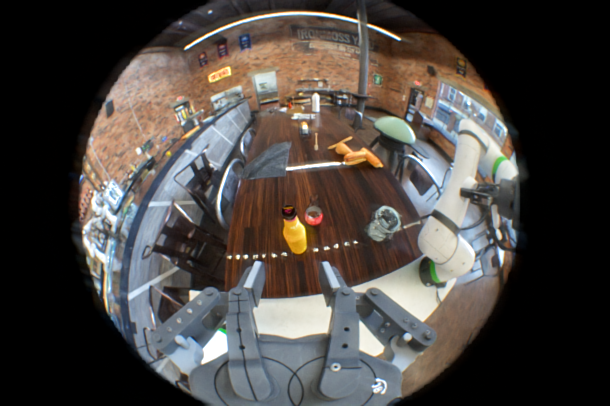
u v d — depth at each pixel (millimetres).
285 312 331
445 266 182
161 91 1268
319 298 356
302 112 1324
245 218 492
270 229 457
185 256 586
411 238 372
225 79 3329
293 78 4027
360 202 497
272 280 348
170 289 421
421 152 969
